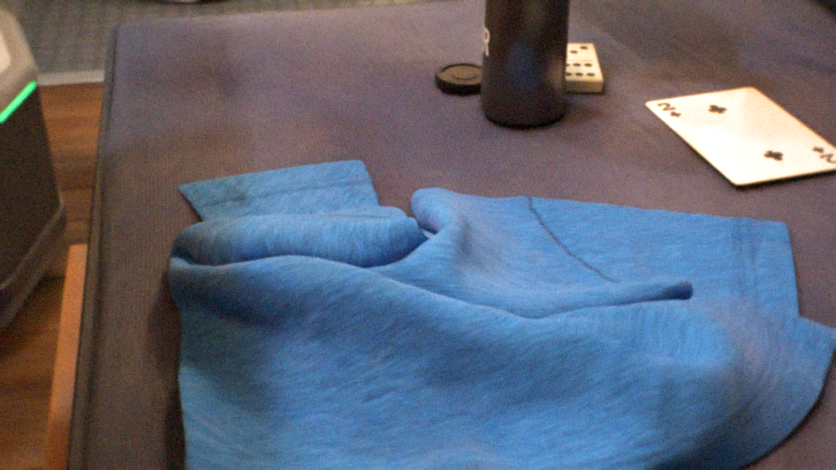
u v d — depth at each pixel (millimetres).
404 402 379
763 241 478
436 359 375
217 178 519
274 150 544
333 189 507
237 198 503
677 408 356
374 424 376
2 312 1159
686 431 356
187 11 2004
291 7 2027
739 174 517
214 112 583
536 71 537
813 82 615
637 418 356
